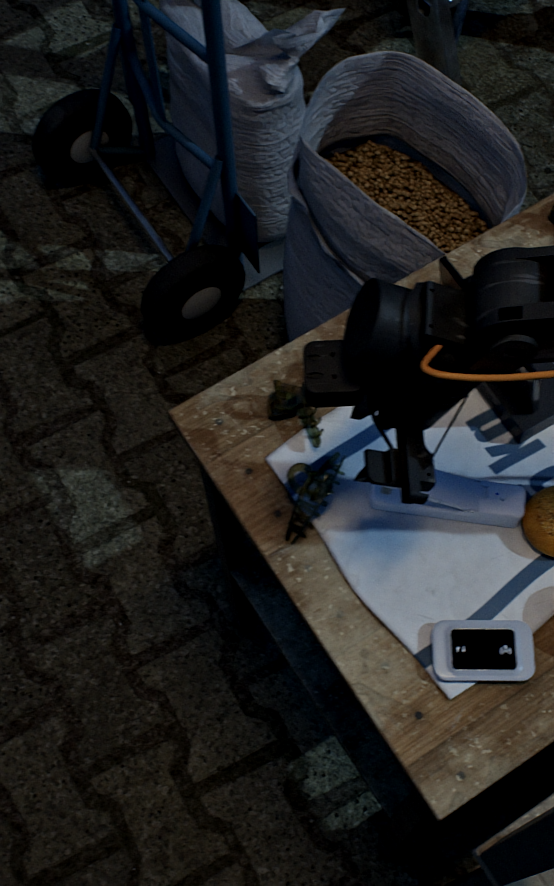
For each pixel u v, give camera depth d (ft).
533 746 3.267
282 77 5.727
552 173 7.239
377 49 7.710
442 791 3.216
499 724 3.295
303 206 5.011
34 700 5.829
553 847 2.239
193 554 6.166
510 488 3.500
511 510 3.469
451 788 3.220
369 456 2.957
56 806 5.602
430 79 4.851
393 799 4.607
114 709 5.804
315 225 5.078
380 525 3.559
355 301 2.735
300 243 5.283
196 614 6.015
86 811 5.590
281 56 5.802
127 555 6.162
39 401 6.573
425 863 5.468
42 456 6.423
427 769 3.243
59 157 6.862
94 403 6.574
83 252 7.019
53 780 5.656
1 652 5.940
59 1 7.932
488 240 4.024
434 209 5.198
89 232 7.092
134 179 7.264
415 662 3.376
